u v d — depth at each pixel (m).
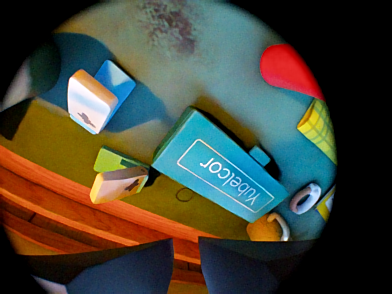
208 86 0.179
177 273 0.280
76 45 0.148
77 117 0.162
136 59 0.161
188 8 0.135
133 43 0.152
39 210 0.220
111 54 0.156
